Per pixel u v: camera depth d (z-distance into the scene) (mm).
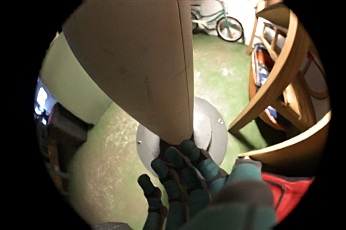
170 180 67
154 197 53
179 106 133
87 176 365
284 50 80
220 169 57
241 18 792
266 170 260
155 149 363
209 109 536
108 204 266
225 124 478
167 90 94
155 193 56
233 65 812
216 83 696
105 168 430
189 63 97
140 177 60
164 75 78
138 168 441
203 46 1084
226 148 414
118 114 650
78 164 409
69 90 291
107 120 635
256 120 504
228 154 436
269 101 192
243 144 448
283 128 270
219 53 955
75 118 462
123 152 494
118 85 66
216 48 1037
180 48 69
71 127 378
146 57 55
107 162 455
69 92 295
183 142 75
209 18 1130
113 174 412
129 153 490
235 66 803
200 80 727
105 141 539
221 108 582
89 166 421
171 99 110
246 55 938
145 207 306
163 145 369
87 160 448
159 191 62
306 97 143
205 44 1124
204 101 567
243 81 688
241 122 359
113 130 582
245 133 477
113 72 53
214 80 715
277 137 409
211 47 1058
